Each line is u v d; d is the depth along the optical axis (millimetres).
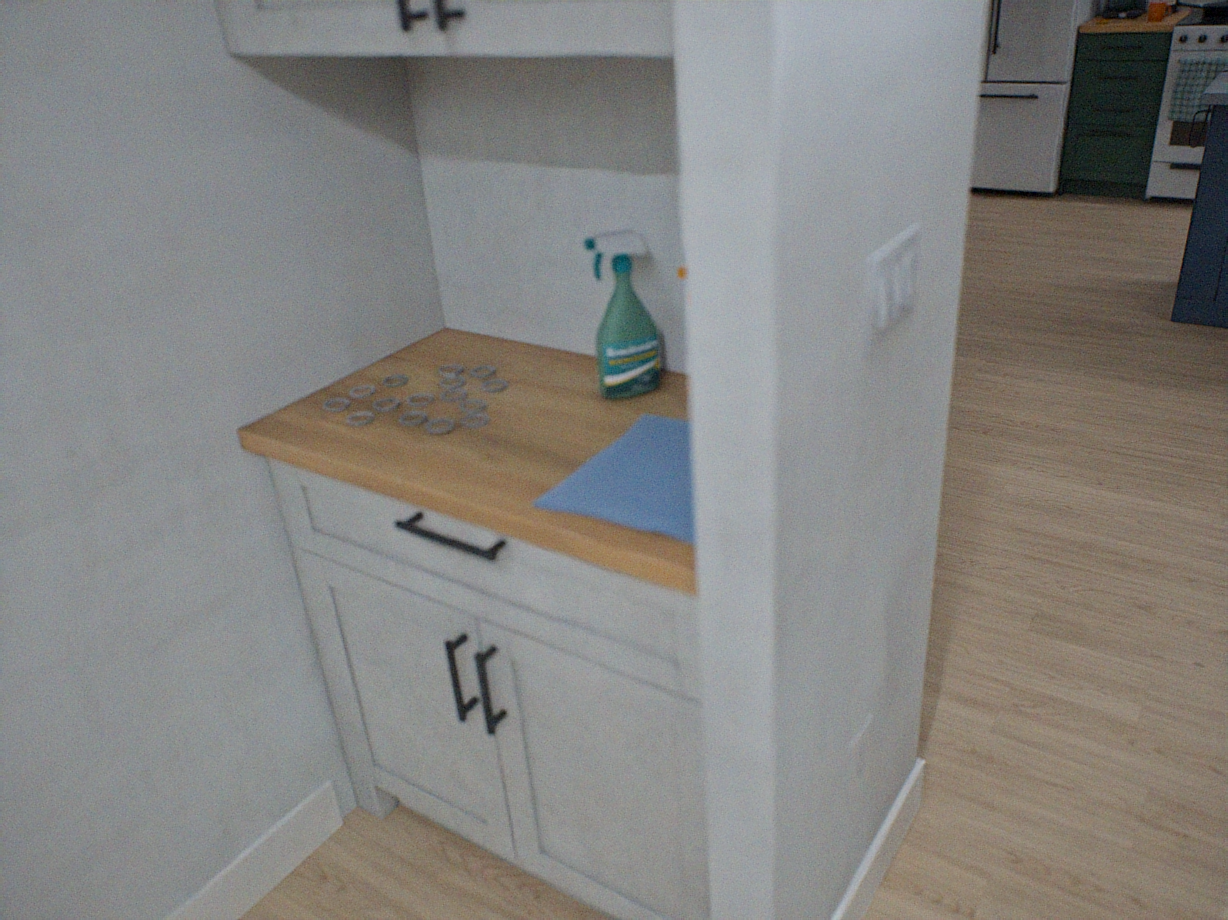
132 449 1528
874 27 1043
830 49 968
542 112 1682
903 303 1264
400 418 1648
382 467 1513
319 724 1980
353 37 1335
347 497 1609
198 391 1601
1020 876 1852
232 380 1649
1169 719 2168
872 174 1124
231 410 1659
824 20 944
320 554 1731
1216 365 3696
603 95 1602
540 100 1674
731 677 1245
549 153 1709
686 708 1361
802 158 967
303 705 1934
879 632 1544
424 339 1978
